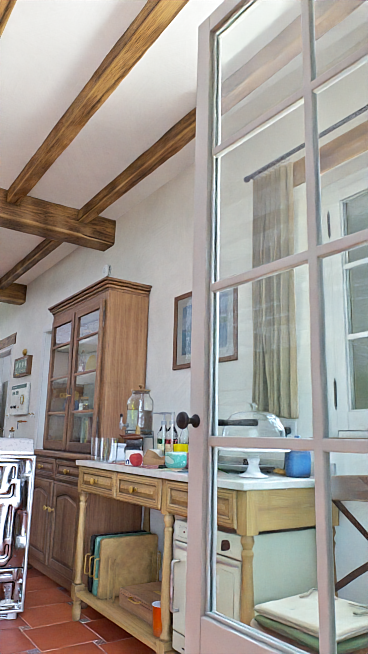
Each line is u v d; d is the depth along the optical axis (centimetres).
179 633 203.6
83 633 261.8
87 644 248.3
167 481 217.4
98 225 418.4
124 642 251.8
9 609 277.8
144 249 378.6
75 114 271.4
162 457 280.5
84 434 360.8
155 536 291.6
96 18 222.1
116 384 333.9
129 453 256.6
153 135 307.7
